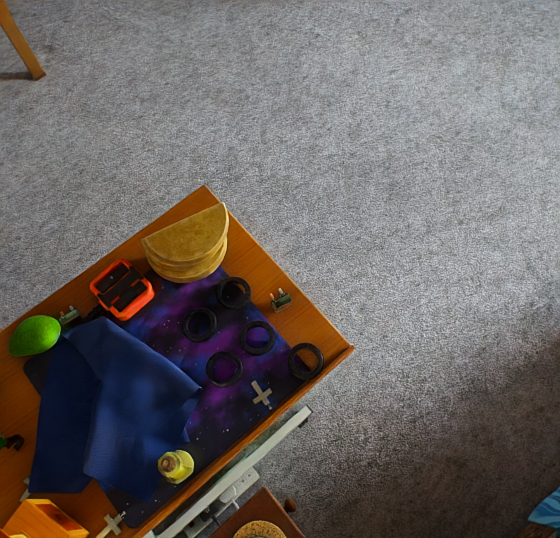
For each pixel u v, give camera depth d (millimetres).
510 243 1786
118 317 894
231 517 924
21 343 853
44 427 852
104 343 878
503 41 2096
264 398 859
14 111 1994
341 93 2012
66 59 2081
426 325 1687
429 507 1499
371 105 1991
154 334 905
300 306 922
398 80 2032
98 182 1882
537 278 1741
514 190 1858
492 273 1748
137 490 816
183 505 1506
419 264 1761
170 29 2131
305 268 1760
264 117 1976
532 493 1510
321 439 1566
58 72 2058
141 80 2041
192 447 839
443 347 1661
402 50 2083
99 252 1786
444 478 1525
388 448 1556
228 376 878
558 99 1994
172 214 988
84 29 2134
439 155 1911
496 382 1622
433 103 1992
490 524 1482
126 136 1951
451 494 1510
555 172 1882
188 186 1874
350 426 1579
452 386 1618
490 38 2101
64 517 785
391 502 1504
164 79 2042
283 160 1909
